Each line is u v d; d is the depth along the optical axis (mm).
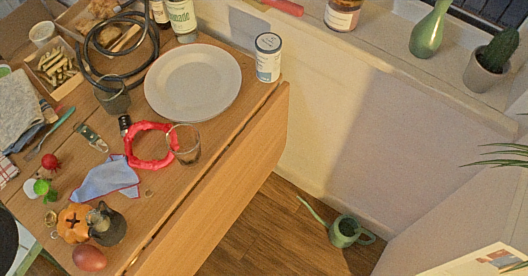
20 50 1819
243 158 999
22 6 1730
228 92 949
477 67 653
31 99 926
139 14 1070
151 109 957
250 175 1136
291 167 1547
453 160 886
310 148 1317
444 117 800
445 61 752
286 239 1502
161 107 929
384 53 763
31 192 826
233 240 1504
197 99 954
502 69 667
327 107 1064
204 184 874
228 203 1086
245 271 1437
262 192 1611
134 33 1084
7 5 1762
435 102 785
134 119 942
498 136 734
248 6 882
